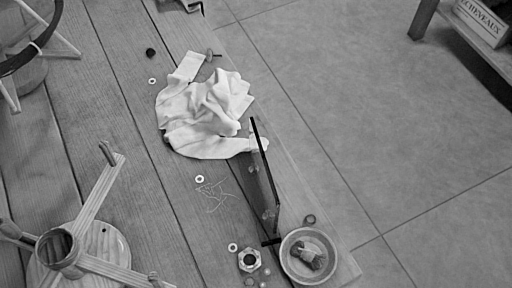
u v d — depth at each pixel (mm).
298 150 1932
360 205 1801
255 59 2201
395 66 2183
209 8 2386
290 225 974
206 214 986
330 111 2040
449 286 1635
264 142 1073
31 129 1099
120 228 968
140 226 970
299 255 915
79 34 1266
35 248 793
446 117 2027
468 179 1864
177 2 1337
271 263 930
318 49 2237
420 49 2242
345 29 2311
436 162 1905
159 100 1138
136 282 806
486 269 1668
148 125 1107
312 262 907
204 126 1079
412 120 2017
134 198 1005
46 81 1177
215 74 1148
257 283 909
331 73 2157
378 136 1971
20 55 949
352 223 1760
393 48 2244
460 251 1703
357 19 2350
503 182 1858
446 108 2053
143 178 1031
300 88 2108
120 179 1029
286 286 906
